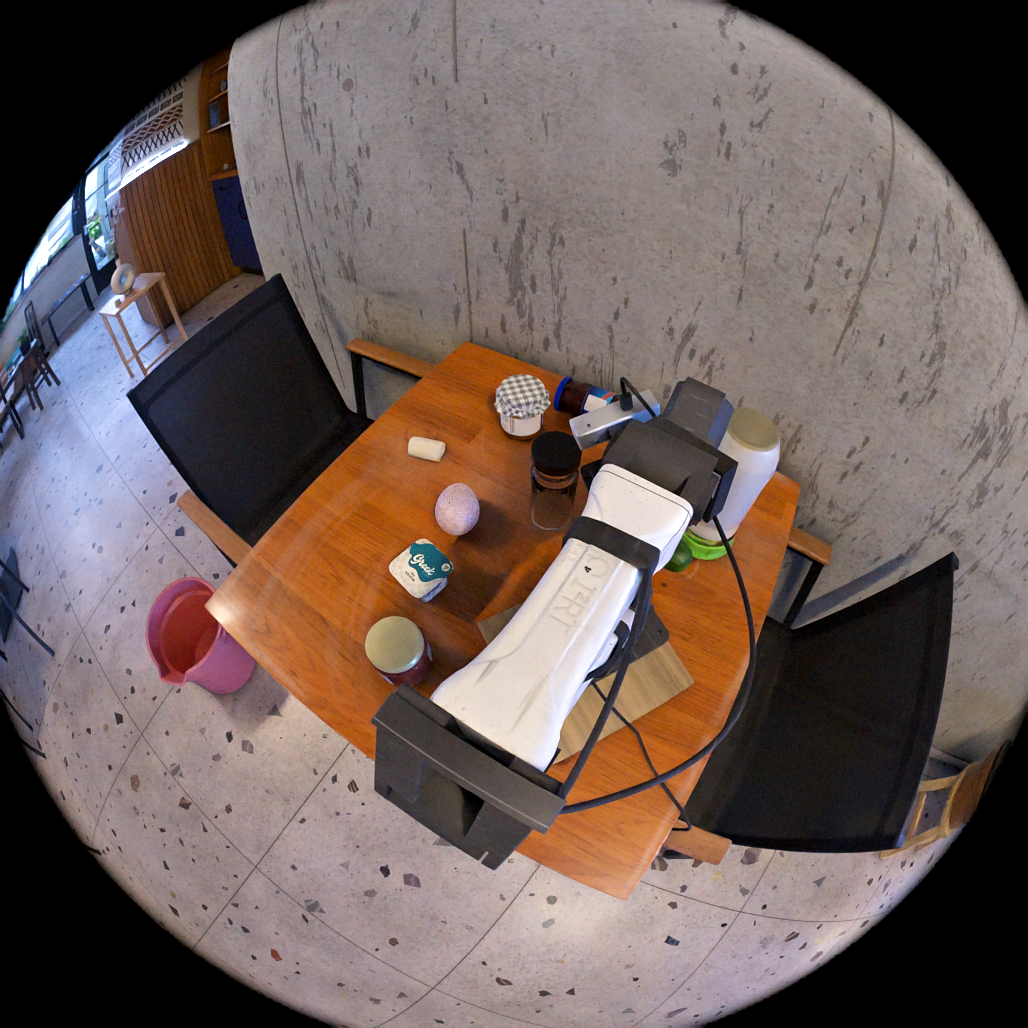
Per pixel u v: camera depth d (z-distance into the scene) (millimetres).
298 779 1089
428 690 547
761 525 677
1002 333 303
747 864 927
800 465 713
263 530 1050
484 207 681
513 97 496
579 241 650
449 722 213
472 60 458
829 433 636
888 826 332
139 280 1857
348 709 529
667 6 258
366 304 1019
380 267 905
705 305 619
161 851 845
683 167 476
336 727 514
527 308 804
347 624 593
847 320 496
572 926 867
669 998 654
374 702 535
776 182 420
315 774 1103
